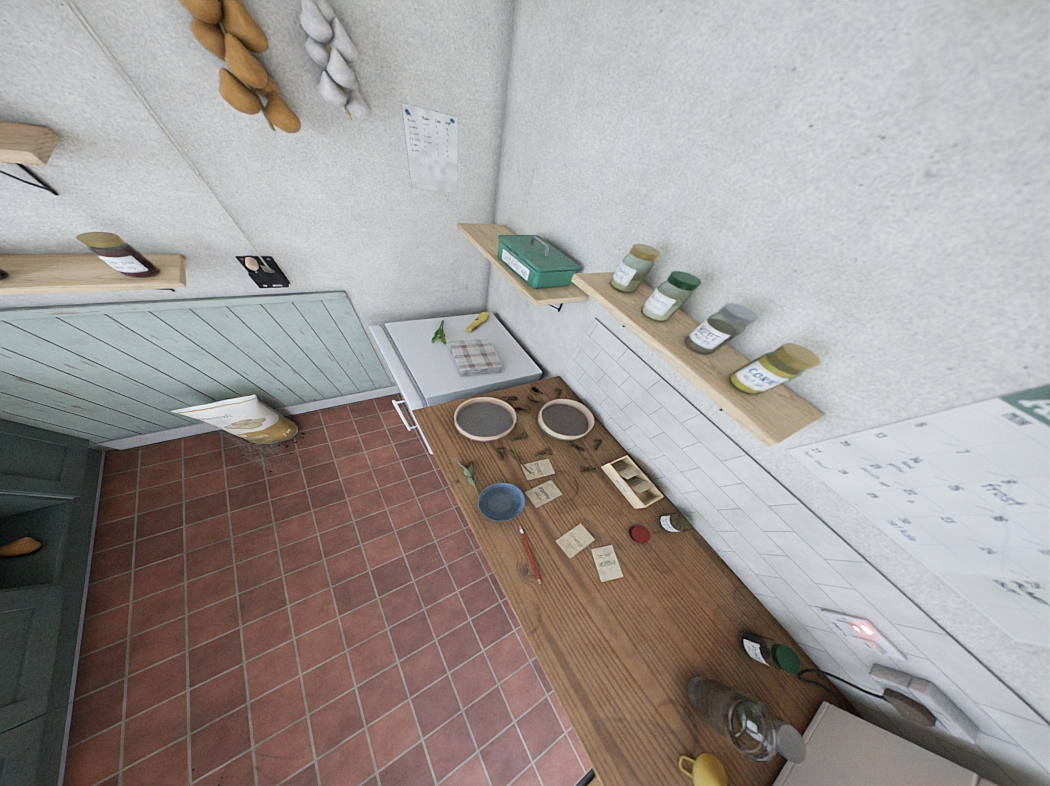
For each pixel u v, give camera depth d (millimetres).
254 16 531
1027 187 271
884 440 426
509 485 774
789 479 568
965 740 497
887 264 358
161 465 1360
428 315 1394
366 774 936
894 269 355
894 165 325
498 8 636
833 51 328
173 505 1274
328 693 1027
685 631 678
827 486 517
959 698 479
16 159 480
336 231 905
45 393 991
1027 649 395
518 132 791
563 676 581
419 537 1400
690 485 794
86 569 1087
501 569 678
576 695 567
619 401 900
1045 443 317
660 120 498
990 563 389
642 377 776
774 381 419
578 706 558
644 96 503
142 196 676
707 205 492
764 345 508
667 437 791
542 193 812
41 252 692
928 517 421
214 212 751
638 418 859
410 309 1315
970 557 402
